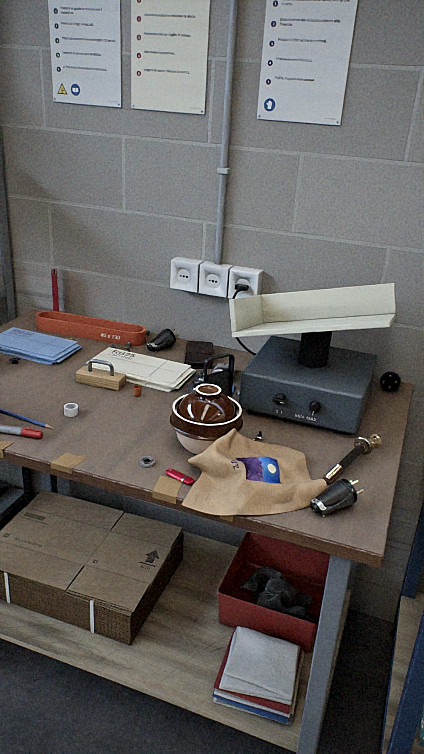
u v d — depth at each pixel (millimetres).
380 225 1579
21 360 1682
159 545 1866
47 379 1589
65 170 1828
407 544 1911
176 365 1658
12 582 1757
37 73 1744
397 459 1340
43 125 1798
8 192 1925
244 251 1731
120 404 1492
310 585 1915
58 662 1837
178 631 1734
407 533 1896
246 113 1588
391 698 1587
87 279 1947
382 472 1292
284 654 1584
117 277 1906
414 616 1834
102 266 1909
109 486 1226
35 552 1812
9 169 1893
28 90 1773
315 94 1512
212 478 1228
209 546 2051
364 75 1464
